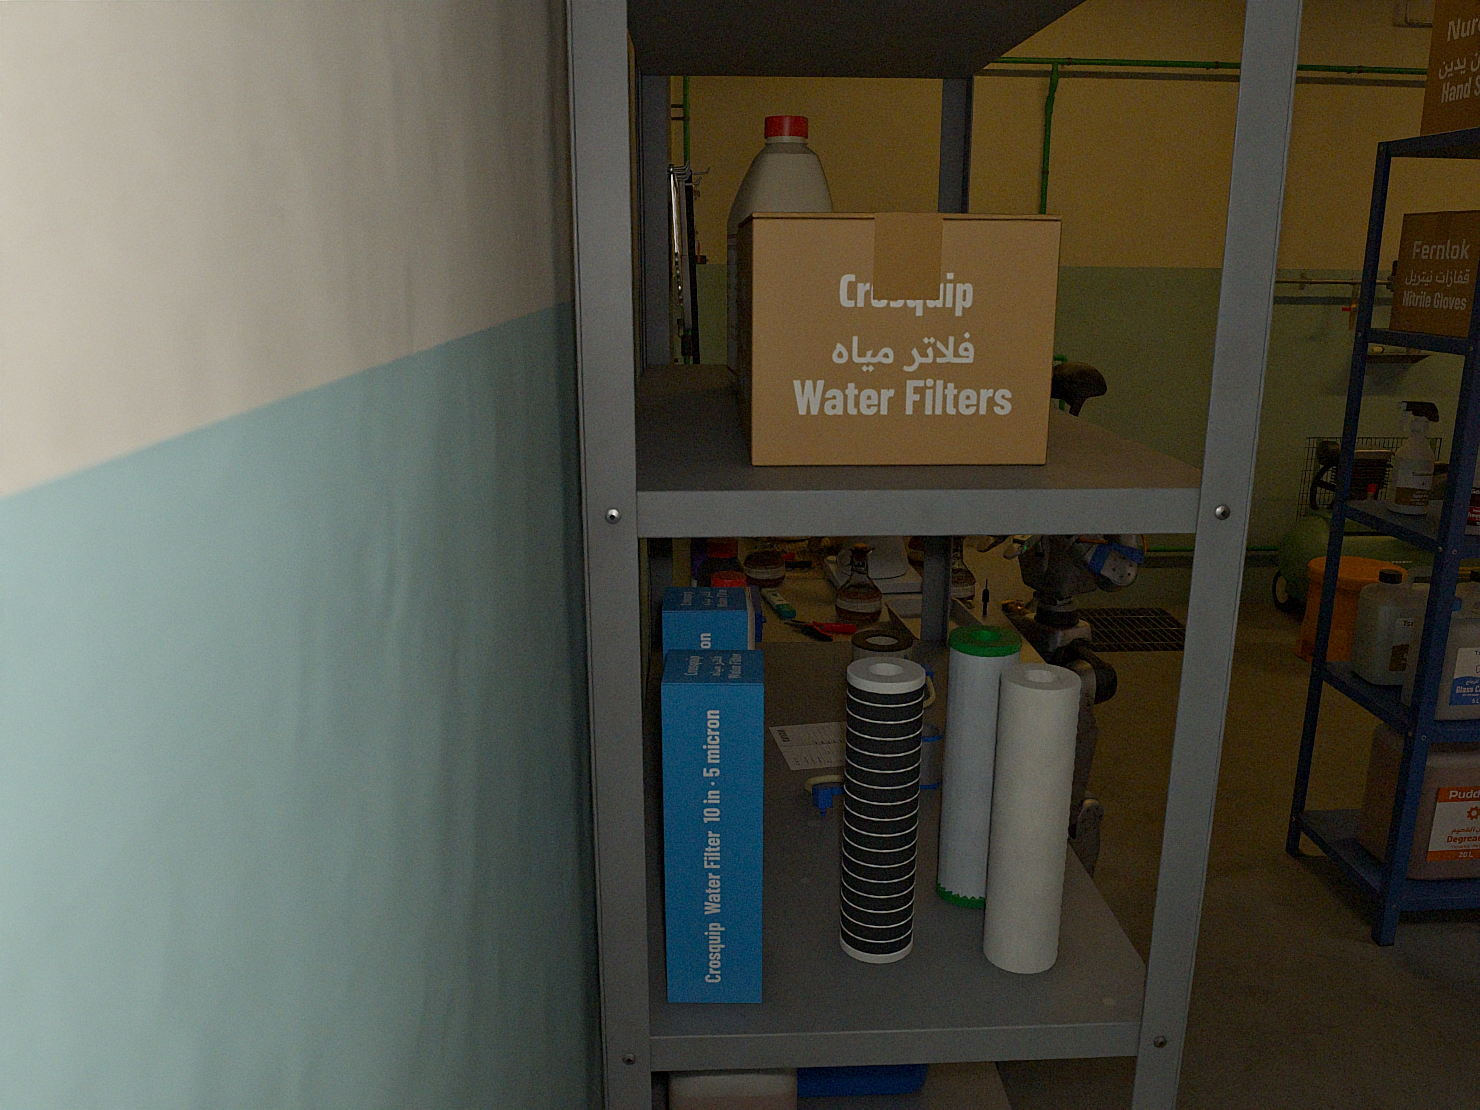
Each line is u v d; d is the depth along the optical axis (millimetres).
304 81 256
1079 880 1075
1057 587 2396
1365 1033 2298
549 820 664
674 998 896
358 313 298
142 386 181
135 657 178
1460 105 2383
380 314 319
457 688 417
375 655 312
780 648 1716
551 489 688
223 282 212
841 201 4697
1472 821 2601
